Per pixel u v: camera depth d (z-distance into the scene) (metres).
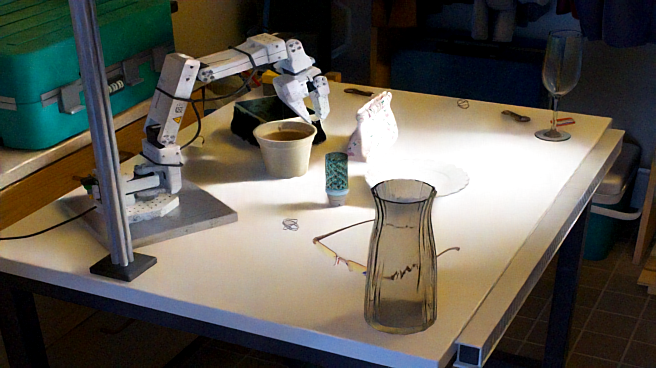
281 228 1.358
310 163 1.566
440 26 3.137
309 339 1.128
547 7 2.841
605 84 3.005
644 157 3.075
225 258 1.281
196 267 1.260
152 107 1.345
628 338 2.487
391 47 2.924
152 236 1.311
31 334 1.401
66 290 1.286
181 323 1.224
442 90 2.884
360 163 1.564
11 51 1.641
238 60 1.330
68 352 1.944
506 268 1.256
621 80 2.977
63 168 1.790
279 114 1.709
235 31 3.119
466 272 1.239
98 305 1.274
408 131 1.690
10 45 1.674
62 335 1.913
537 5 2.799
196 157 1.595
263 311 1.160
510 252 1.286
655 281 2.677
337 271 1.246
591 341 2.476
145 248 1.309
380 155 1.593
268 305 1.172
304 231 1.349
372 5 2.666
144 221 1.347
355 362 1.131
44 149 1.741
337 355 1.137
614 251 2.909
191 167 1.557
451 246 1.304
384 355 1.092
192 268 1.257
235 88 2.718
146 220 1.350
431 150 1.610
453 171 1.486
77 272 1.251
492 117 1.748
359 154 1.550
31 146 1.722
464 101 1.799
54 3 1.944
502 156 1.583
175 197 1.387
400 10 2.639
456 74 2.838
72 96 1.740
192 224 1.339
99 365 2.053
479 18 2.547
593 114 3.073
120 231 1.214
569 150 1.603
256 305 1.173
